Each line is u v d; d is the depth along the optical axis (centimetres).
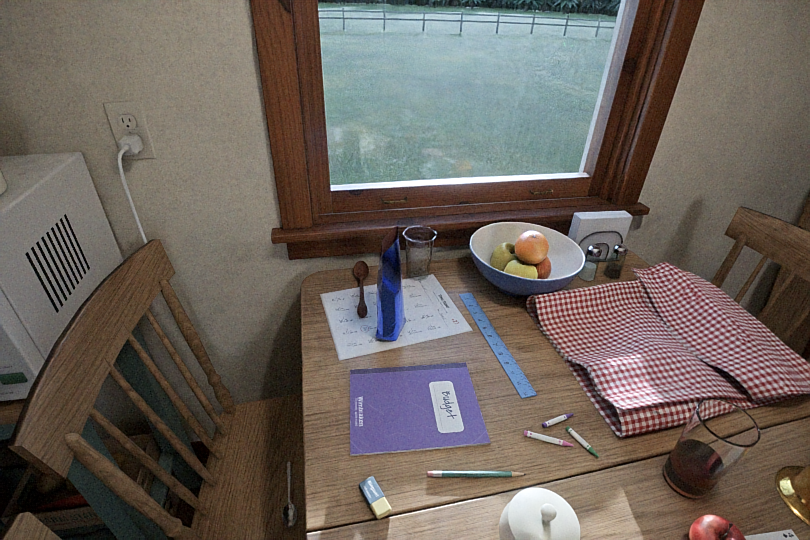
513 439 64.7
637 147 105.4
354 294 94.8
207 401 91.7
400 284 78.9
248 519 81.6
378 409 68.3
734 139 112.8
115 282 69.9
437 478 59.0
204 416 127.6
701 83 101.1
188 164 86.2
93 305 63.7
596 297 90.1
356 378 73.7
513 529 46.8
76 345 58.3
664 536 52.6
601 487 58.3
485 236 103.8
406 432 64.8
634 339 80.9
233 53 77.0
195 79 78.0
